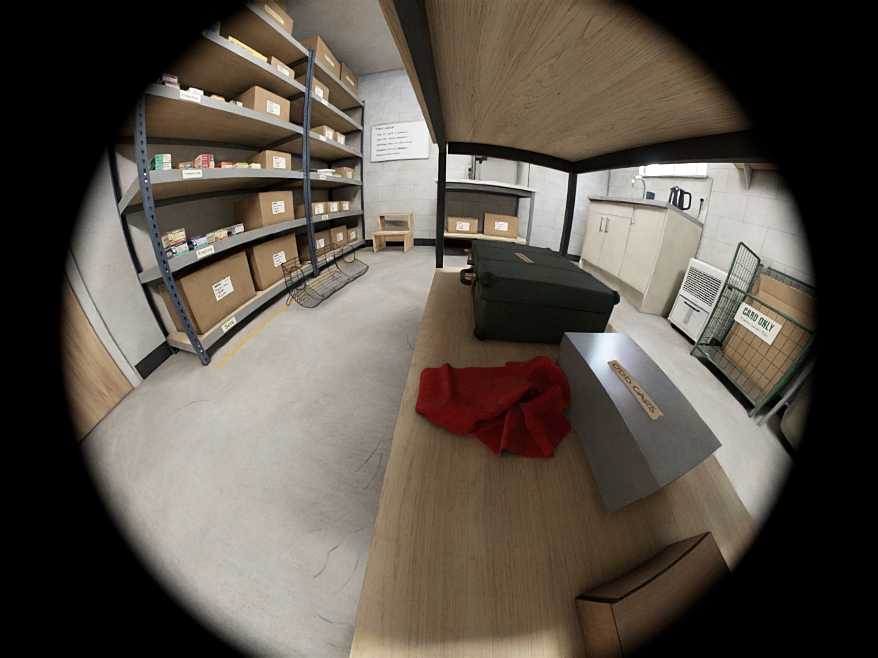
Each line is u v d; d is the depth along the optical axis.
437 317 0.608
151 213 0.265
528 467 0.249
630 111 0.191
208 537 0.161
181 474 0.243
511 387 0.350
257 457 0.385
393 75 1.418
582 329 0.467
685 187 0.833
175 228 0.567
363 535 0.290
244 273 0.904
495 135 0.584
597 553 0.123
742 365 0.486
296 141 1.135
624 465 0.167
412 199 2.371
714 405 0.439
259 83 0.506
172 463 0.251
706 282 0.713
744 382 0.409
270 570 0.169
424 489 0.227
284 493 0.329
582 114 0.285
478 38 0.130
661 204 0.843
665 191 1.074
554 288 0.425
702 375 0.613
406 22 0.081
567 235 0.879
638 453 0.150
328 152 1.665
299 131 0.928
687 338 0.947
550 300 0.440
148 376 0.469
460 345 0.499
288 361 0.735
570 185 0.750
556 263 0.605
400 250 2.432
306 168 1.172
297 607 0.126
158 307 0.546
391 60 1.184
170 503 0.166
